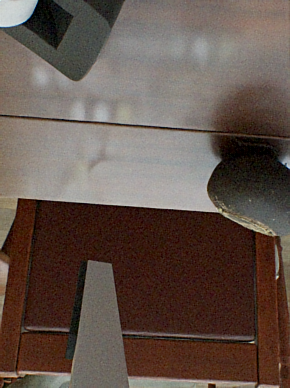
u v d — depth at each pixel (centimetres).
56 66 30.5
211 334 78.2
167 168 49.4
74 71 30.2
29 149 47.8
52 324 78.5
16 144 47.2
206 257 82.2
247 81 38.9
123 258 82.1
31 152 48.2
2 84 40.4
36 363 76.9
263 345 77.9
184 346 77.8
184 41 35.9
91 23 27.3
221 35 35.3
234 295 80.1
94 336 11.8
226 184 42.6
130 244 83.0
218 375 76.4
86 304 12.8
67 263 81.8
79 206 85.2
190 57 37.1
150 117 43.1
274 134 44.2
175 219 84.5
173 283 80.8
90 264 14.5
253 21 34.1
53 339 78.1
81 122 44.2
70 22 27.9
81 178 51.6
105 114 43.0
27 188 53.8
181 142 45.8
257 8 33.3
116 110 42.5
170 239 83.3
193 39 35.7
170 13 33.9
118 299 79.9
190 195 53.5
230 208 43.3
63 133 45.5
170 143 46.0
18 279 81.1
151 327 78.4
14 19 27.8
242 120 42.8
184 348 77.7
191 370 76.6
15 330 78.5
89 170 50.3
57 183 52.7
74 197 54.9
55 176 51.5
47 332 79.1
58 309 79.3
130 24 34.8
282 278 212.1
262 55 36.7
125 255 82.3
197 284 80.7
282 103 40.8
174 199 54.3
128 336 79.0
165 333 78.3
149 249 82.7
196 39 35.7
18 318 79.1
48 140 46.5
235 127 43.7
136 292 80.3
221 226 84.1
